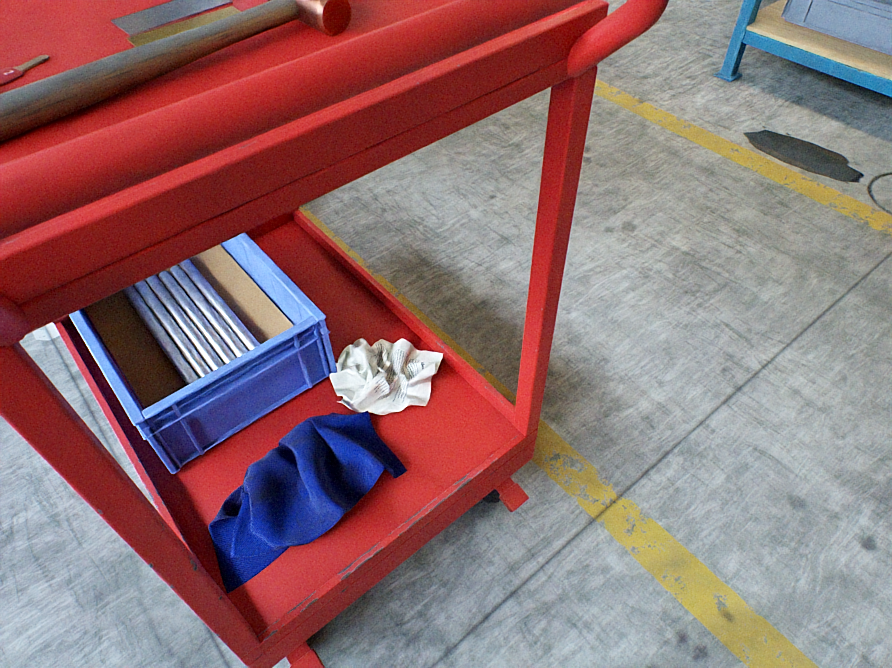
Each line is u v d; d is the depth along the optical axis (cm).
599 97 201.8
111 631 98.5
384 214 165.3
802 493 110.5
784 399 123.5
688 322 137.4
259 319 107.4
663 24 235.3
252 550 86.3
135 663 95.3
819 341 132.9
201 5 58.0
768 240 154.4
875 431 118.3
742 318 137.8
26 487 115.4
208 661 95.2
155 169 26.4
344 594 83.9
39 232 32.4
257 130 28.5
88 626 99.1
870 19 177.0
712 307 140.2
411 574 102.9
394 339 111.4
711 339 134.1
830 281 144.5
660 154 179.9
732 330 135.6
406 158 182.2
